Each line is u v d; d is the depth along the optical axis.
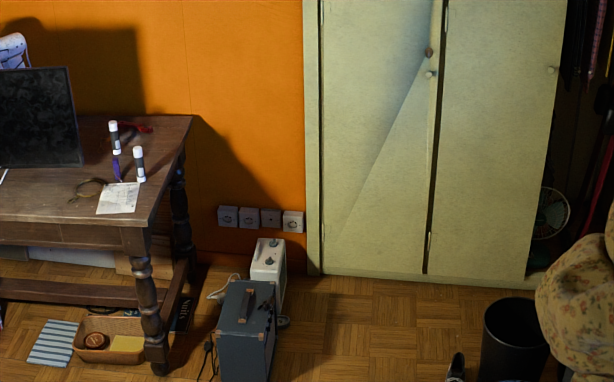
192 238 3.372
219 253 3.385
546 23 2.558
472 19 2.601
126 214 2.422
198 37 2.839
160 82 2.971
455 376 2.686
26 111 2.460
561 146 3.491
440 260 3.187
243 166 3.122
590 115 3.378
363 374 2.857
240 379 2.750
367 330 3.057
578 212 3.385
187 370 2.887
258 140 3.044
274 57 2.836
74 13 2.861
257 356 2.674
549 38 2.585
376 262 3.247
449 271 3.211
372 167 2.997
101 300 3.023
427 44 2.682
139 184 2.568
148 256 2.560
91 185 2.570
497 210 3.008
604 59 2.808
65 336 3.021
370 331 3.052
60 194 2.527
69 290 3.052
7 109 2.455
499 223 3.040
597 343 1.924
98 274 3.377
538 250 3.280
